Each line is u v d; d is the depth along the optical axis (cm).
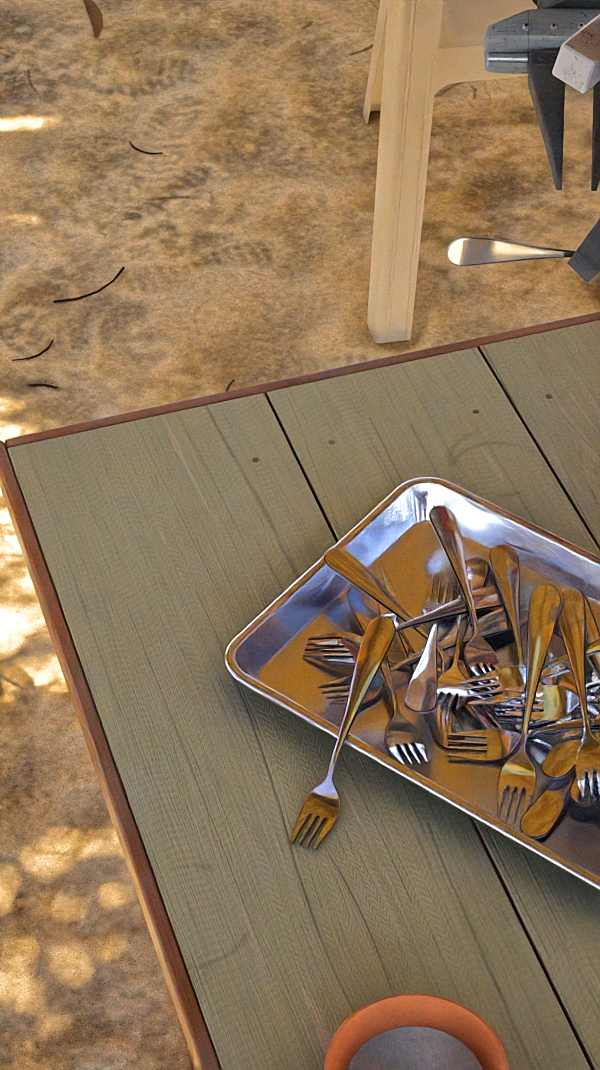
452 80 269.3
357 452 165.0
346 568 152.0
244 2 355.2
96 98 335.7
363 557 155.5
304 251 307.1
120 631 152.0
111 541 158.4
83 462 164.4
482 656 148.6
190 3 354.7
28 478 163.2
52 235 310.0
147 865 137.6
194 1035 128.6
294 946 133.1
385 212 279.8
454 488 158.0
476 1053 126.0
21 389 286.4
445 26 269.3
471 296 300.1
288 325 295.6
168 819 140.2
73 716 246.3
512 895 135.7
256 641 148.5
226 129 328.4
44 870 230.4
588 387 170.2
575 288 300.9
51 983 220.7
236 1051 127.8
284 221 311.9
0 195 317.3
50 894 228.2
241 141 326.3
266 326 295.6
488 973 131.6
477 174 320.5
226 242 308.9
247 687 144.9
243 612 153.2
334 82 337.4
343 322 296.0
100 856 231.7
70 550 157.7
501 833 136.0
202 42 346.5
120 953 223.5
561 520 159.5
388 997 127.0
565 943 133.1
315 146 325.5
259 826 139.7
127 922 225.7
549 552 154.6
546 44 154.5
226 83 337.4
